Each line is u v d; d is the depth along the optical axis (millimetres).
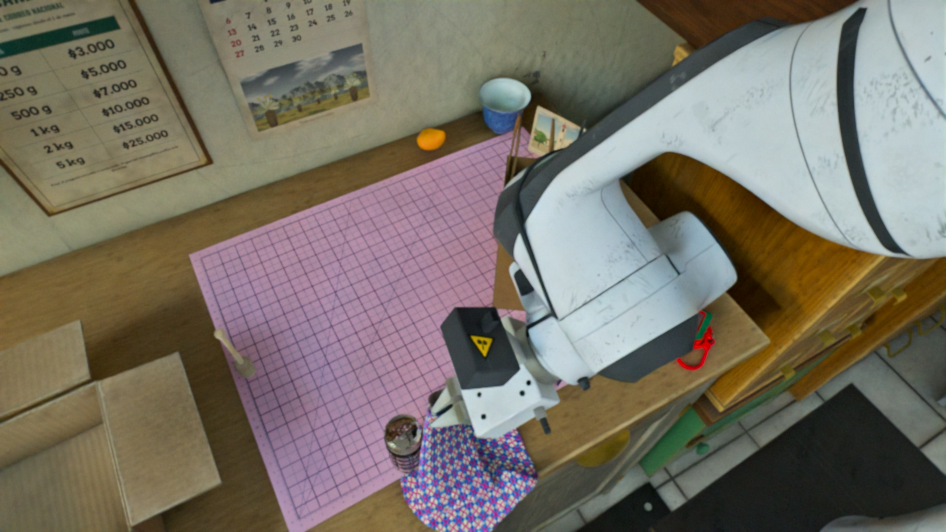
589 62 1101
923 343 1838
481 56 957
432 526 640
